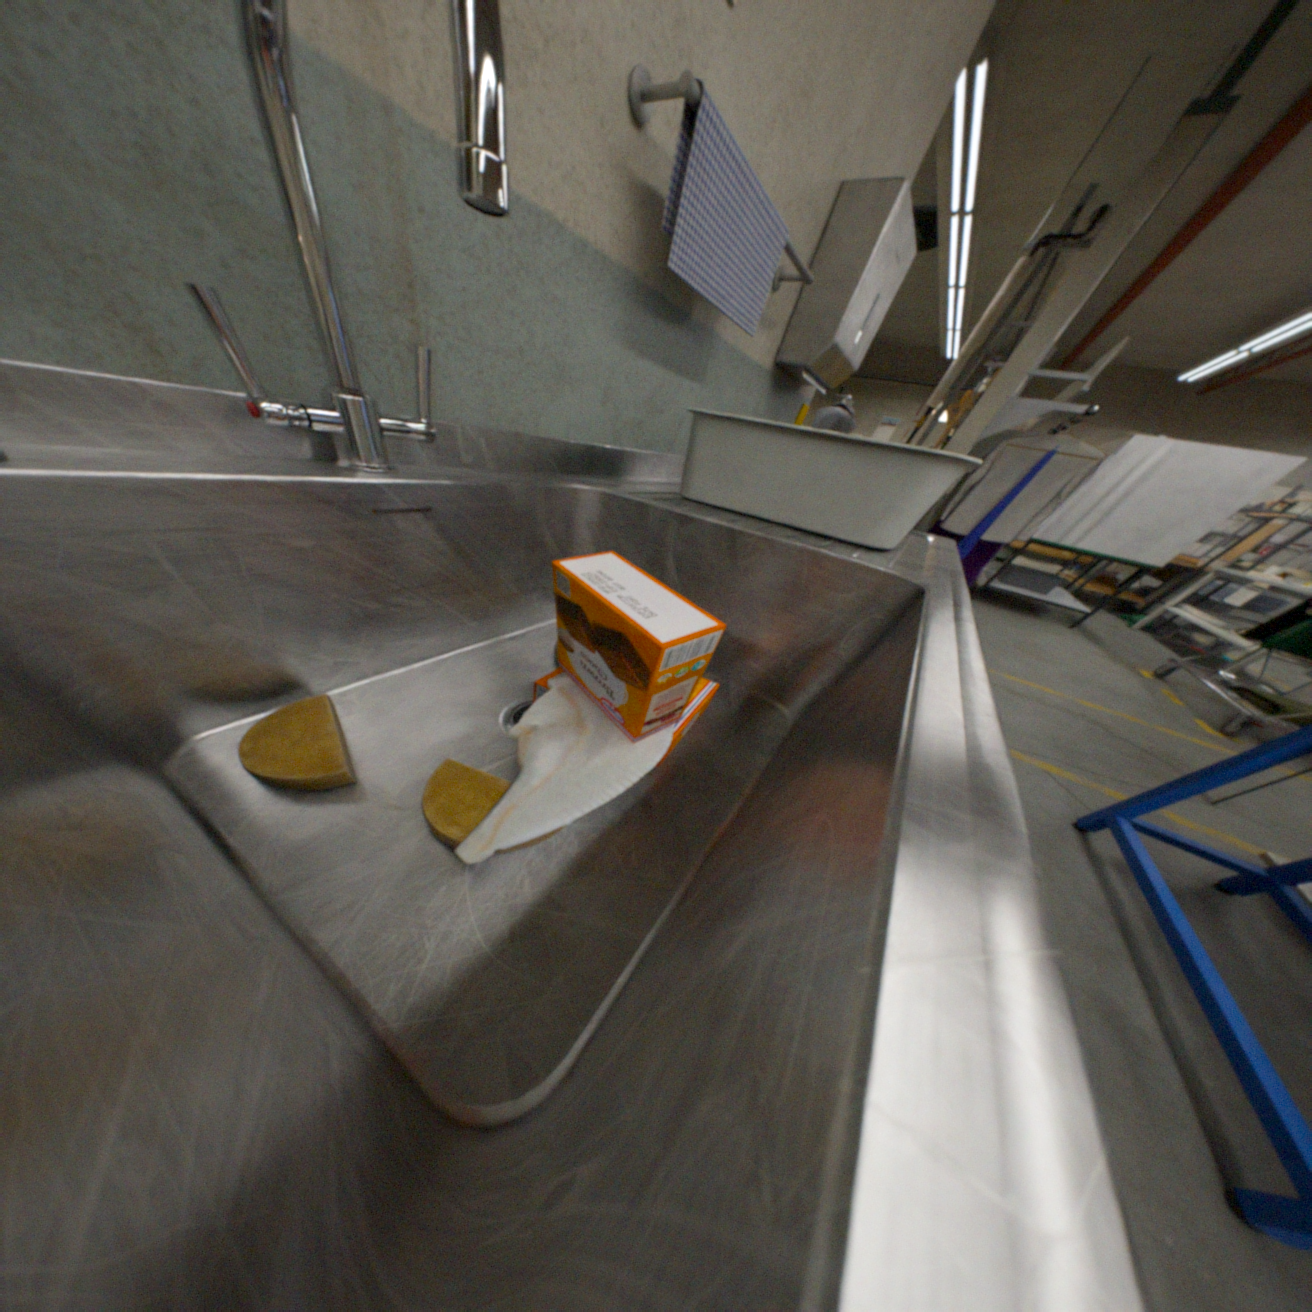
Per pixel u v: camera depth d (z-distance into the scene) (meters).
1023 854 0.107
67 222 0.237
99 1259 0.056
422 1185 0.130
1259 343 3.326
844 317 0.839
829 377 1.028
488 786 0.344
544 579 0.616
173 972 0.122
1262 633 2.303
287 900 0.265
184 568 0.294
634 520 0.568
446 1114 0.197
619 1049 0.172
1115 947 0.903
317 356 0.352
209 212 0.271
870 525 0.542
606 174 0.440
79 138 0.226
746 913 0.159
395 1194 0.117
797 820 0.192
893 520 0.528
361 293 0.349
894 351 6.045
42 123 0.217
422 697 0.461
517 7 0.320
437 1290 0.087
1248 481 2.602
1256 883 1.052
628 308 0.562
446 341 0.419
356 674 0.454
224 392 0.313
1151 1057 0.725
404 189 0.332
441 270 0.382
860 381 6.429
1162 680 2.678
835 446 0.511
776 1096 0.073
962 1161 0.056
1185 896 1.071
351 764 0.362
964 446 1.883
